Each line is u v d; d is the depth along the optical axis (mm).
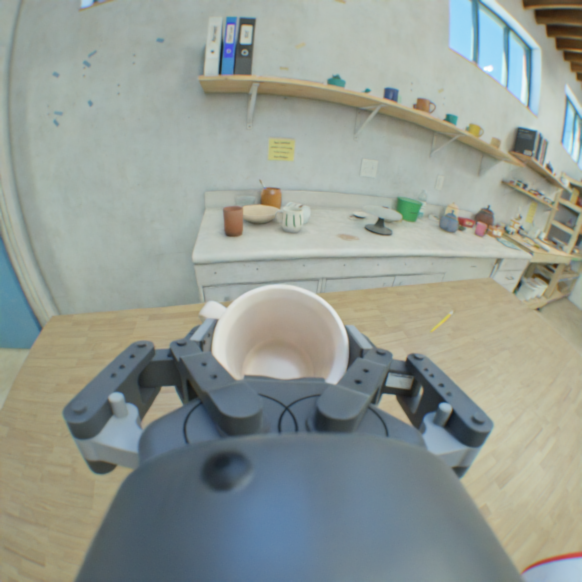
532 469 262
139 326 577
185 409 64
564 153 1510
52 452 257
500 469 287
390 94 914
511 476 267
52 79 587
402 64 984
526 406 398
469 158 1423
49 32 384
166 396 423
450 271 1208
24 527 115
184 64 819
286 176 1296
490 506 232
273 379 88
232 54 680
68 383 391
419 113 934
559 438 295
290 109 1083
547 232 2105
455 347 587
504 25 762
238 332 161
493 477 278
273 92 966
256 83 790
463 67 988
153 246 1333
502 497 238
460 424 60
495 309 763
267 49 863
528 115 1220
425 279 1153
